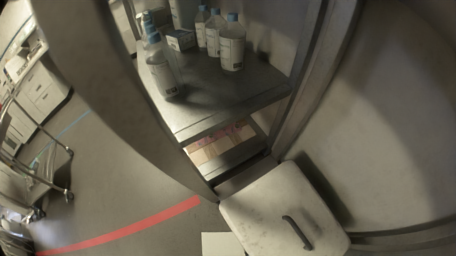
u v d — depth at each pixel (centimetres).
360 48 19.3
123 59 6.8
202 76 43.5
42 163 48.6
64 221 47.8
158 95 39.5
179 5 49.9
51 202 51.8
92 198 64.5
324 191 50.1
